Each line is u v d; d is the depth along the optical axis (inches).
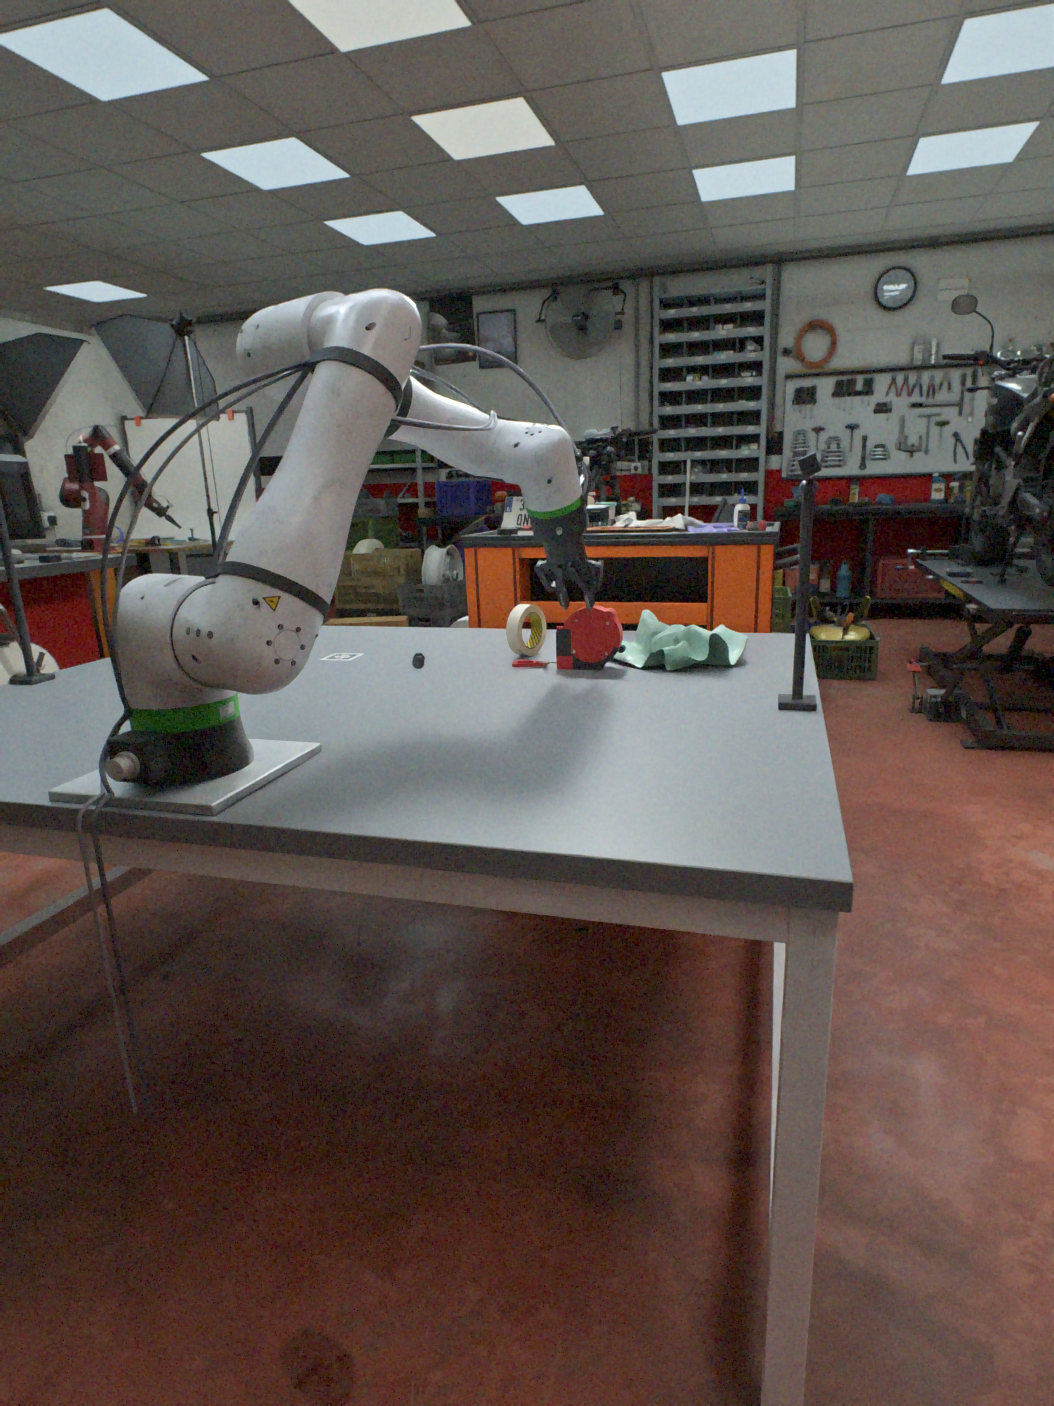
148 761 38.21
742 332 250.83
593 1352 41.26
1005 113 159.31
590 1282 44.89
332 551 36.61
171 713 39.41
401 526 312.63
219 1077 61.73
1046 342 239.20
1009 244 235.50
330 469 36.56
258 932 82.11
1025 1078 58.94
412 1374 40.50
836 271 249.50
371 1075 61.41
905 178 192.29
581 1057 62.61
